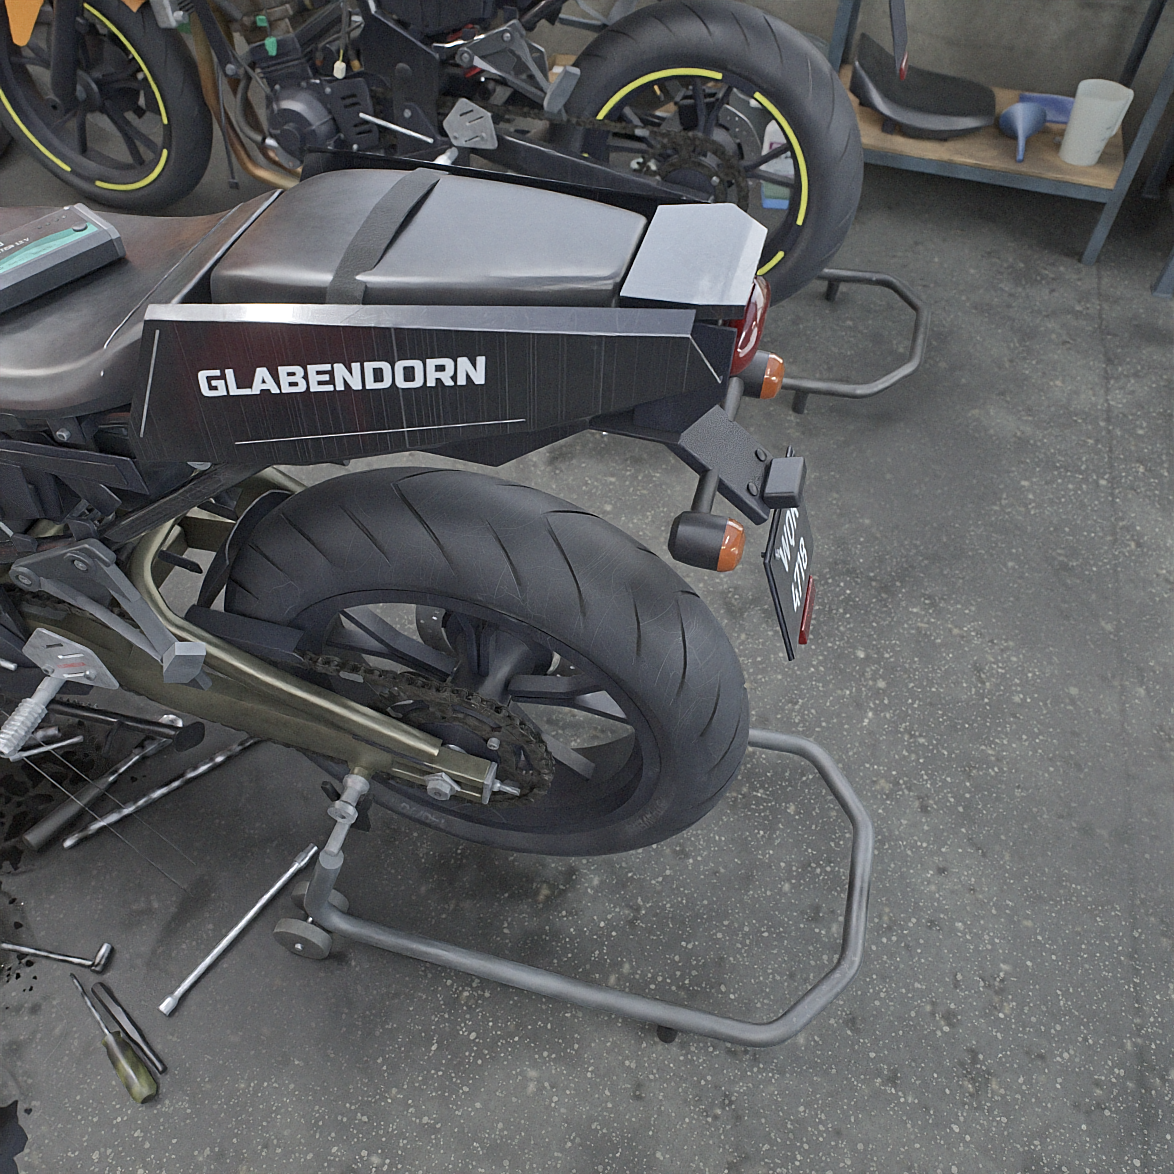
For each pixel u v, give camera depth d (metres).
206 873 1.419
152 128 2.430
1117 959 1.377
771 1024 1.224
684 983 1.340
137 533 0.966
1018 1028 1.315
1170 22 2.504
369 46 1.908
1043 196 2.708
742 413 2.094
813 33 2.754
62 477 0.951
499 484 0.997
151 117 2.408
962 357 2.239
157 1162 1.188
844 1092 1.259
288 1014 1.300
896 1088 1.264
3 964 1.330
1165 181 2.763
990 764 1.569
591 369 0.713
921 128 2.434
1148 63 2.579
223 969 1.334
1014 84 2.701
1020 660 1.702
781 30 1.782
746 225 0.758
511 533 0.962
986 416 2.111
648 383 0.715
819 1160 1.210
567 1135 1.219
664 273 0.716
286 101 2.042
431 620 1.267
